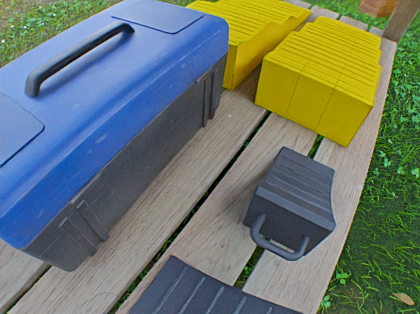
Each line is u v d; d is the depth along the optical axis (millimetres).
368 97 388
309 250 321
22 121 231
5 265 314
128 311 292
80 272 317
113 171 291
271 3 764
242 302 257
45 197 215
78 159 234
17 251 327
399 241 562
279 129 481
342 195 398
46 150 213
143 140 318
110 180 294
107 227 341
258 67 602
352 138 437
